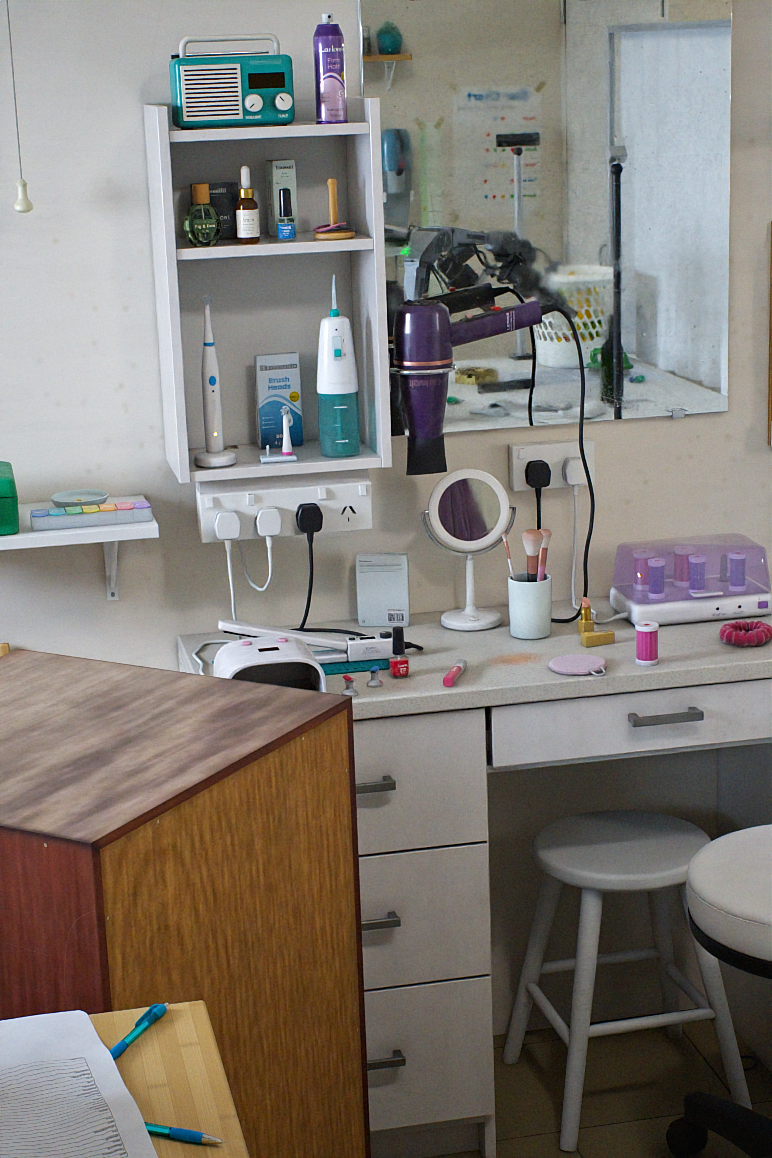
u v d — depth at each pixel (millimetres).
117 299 3186
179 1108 1834
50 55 3076
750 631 3149
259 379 3198
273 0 3126
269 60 2966
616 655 3138
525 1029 3521
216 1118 1815
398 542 3381
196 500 3291
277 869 2479
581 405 3222
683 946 3681
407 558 3312
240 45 3132
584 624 3240
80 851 2152
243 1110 2464
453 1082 3161
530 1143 3283
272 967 2491
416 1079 3146
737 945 2711
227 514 3092
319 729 2535
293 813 2499
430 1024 3128
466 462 3372
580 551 3453
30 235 3134
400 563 3306
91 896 2160
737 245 3379
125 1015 2016
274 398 3212
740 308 3408
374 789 2981
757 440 3472
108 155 3130
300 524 3120
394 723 2995
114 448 3242
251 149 3165
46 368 3189
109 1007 2201
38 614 3282
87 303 3178
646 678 3052
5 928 2235
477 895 3092
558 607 3416
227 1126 1800
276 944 2494
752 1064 3509
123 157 3135
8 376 3179
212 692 2634
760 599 3301
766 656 3105
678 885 3287
